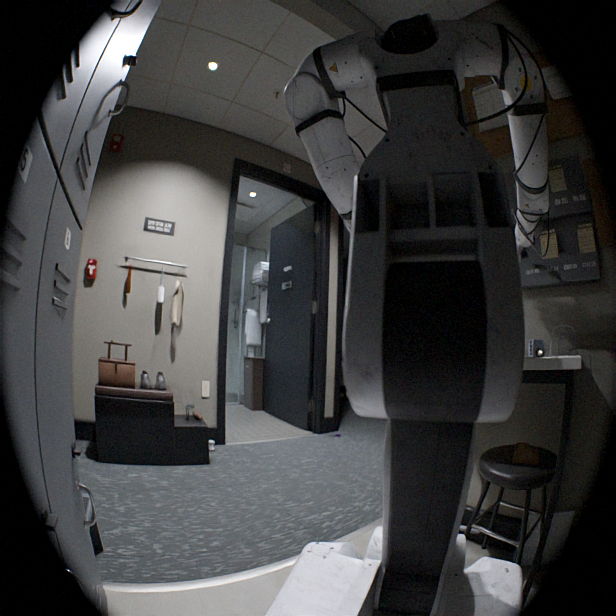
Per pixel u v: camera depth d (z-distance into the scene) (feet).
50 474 0.913
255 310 14.606
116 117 6.203
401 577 1.296
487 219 1.196
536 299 3.095
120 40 1.227
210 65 5.752
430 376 0.859
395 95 1.172
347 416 13.134
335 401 10.617
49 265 1.022
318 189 10.555
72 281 1.570
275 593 2.714
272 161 9.490
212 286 8.171
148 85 5.879
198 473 5.842
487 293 0.790
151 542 3.074
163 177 7.269
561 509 2.252
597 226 2.121
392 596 1.271
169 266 7.410
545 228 2.945
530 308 3.176
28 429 0.709
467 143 0.975
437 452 1.041
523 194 1.672
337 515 4.740
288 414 11.426
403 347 0.890
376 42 1.333
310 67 1.550
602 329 2.128
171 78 5.903
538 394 2.952
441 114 1.049
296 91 1.648
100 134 1.612
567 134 2.393
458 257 1.066
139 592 2.067
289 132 8.685
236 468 6.514
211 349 8.080
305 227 11.397
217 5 4.077
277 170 9.600
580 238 2.397
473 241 0.930
